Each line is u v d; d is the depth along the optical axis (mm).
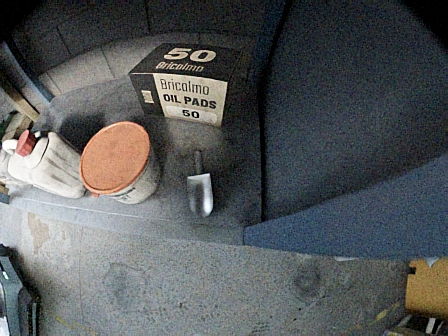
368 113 108
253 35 349
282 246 180
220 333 507
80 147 396
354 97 122
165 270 548
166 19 276
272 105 405
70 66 335
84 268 501
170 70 286
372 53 70
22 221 476
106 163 264
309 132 230
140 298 509
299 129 263
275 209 361
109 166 264
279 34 324
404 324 537
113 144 275
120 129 284
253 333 517
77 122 416
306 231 135
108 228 355
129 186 272
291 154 297
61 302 432
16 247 428
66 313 423
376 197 64
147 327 481
